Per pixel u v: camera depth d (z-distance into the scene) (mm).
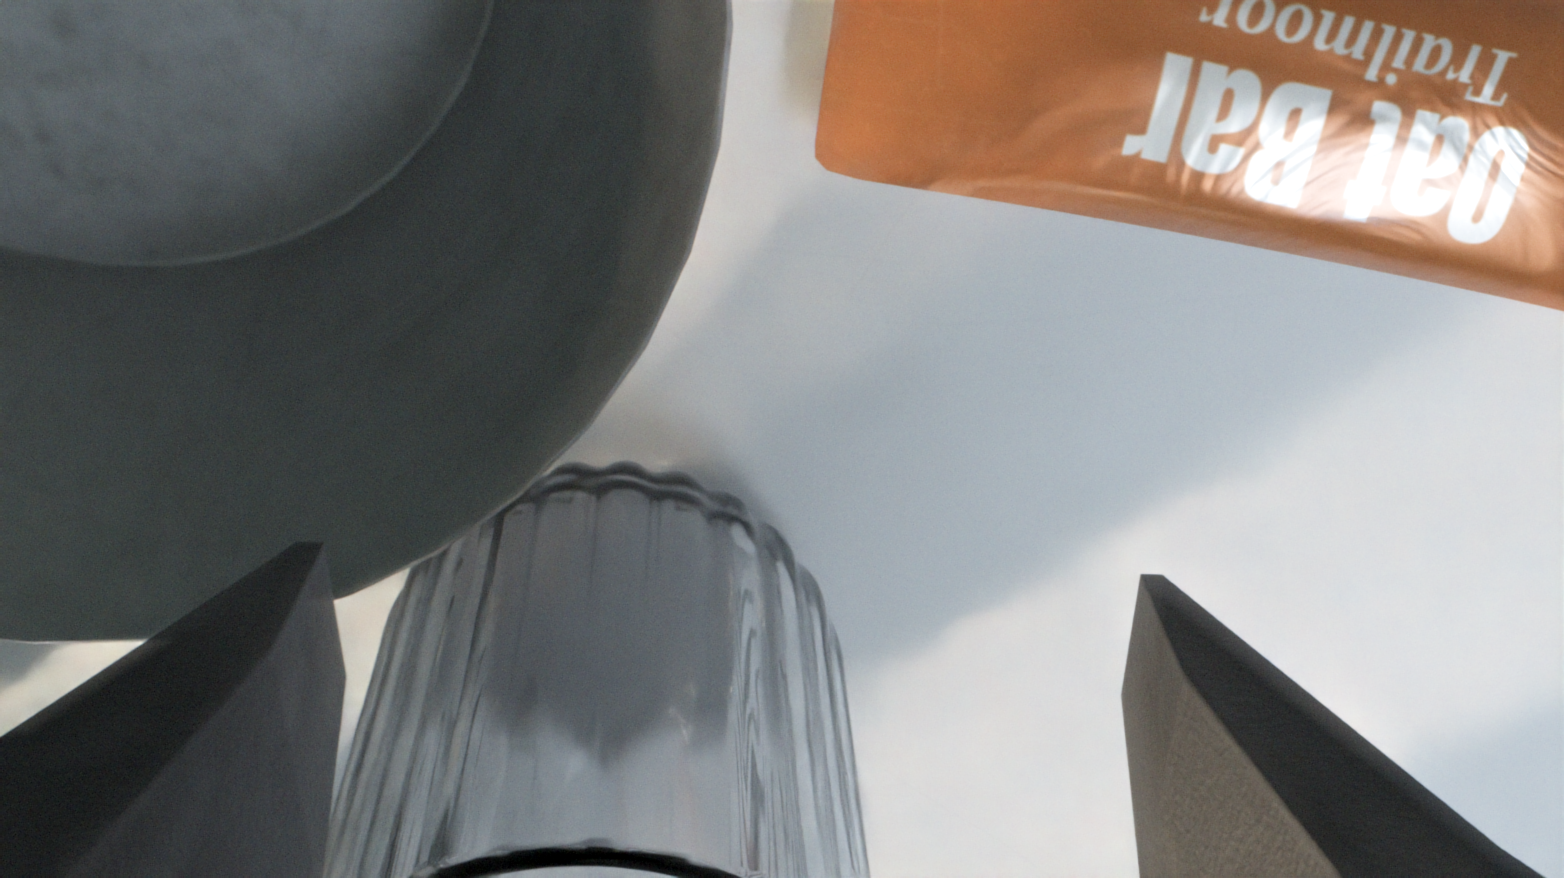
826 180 253
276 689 103
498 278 223
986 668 305
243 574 219
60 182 231
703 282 258
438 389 223
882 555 289
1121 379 279
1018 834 326
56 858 82
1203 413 284
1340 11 238
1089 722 315
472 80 232
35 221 233
